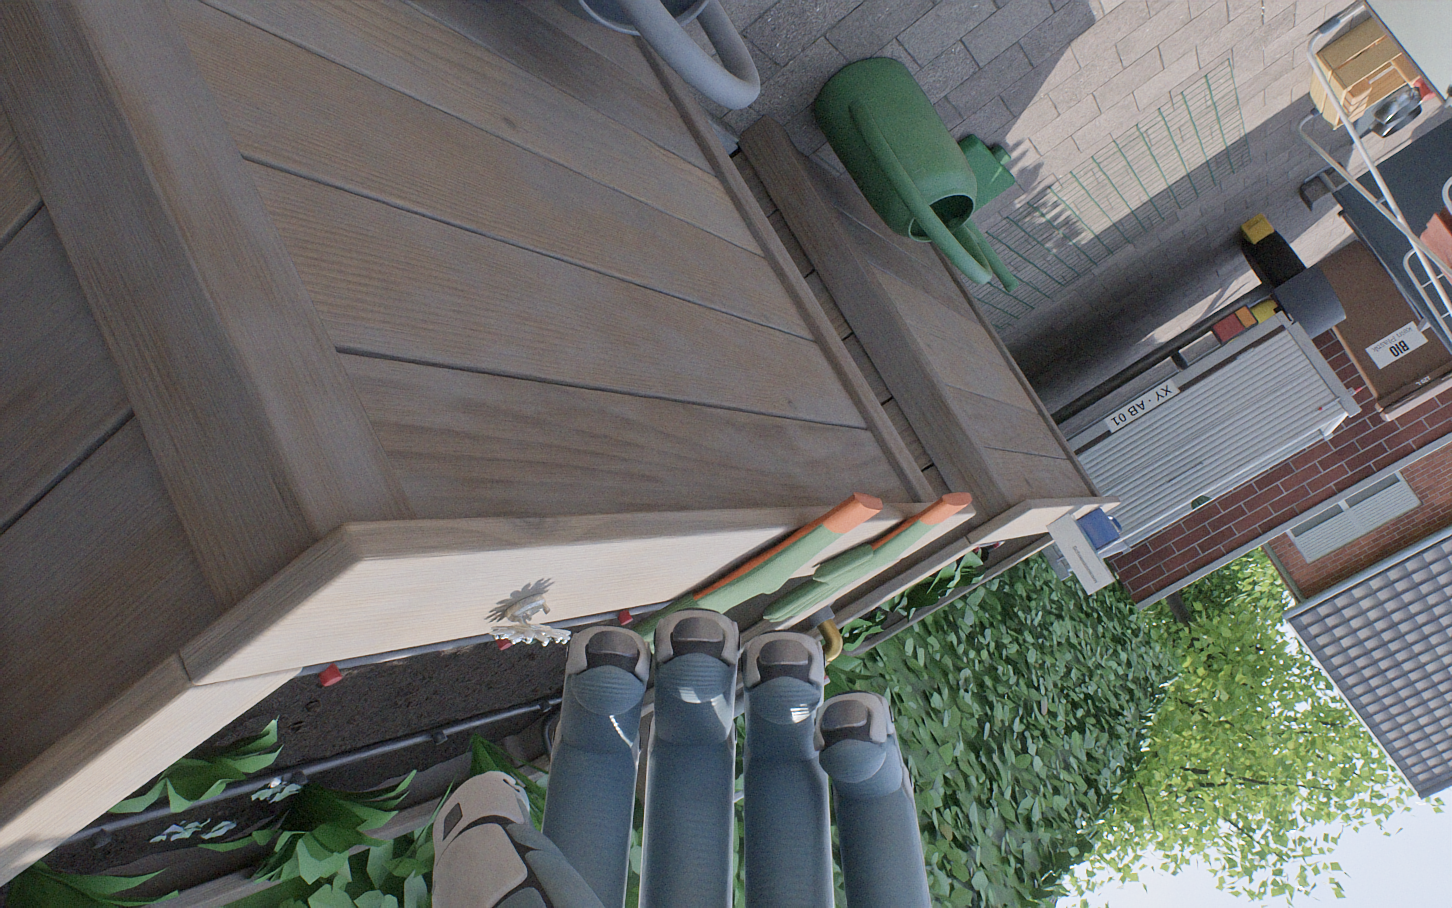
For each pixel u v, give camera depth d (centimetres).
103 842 88.8
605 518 66.1
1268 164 402.7
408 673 100.1
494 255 83.5
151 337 55.0
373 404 61.3
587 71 129.5
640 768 180.1
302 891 146.8
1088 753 484.1
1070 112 269.7
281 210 64.5
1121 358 610.2
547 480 71.7
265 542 51.9
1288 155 405.7
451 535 53.3
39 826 58.8
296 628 50.9
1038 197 312.3
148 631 56.4
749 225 149.3
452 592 58.2
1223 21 266.5
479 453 67.1
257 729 91.4
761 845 22.5
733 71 123.7
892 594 190.0
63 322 59.3
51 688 59.2
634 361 93.7
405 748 132.3
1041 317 437.5
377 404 61.6
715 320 116.8
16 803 55.6
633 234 111.1
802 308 146.1
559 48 125.6
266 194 64.2
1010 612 515.4
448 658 101.9
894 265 229.3
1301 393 400.8
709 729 23.5
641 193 120.4
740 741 249.6
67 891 91.3
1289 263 465.5
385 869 156.8
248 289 56.1
